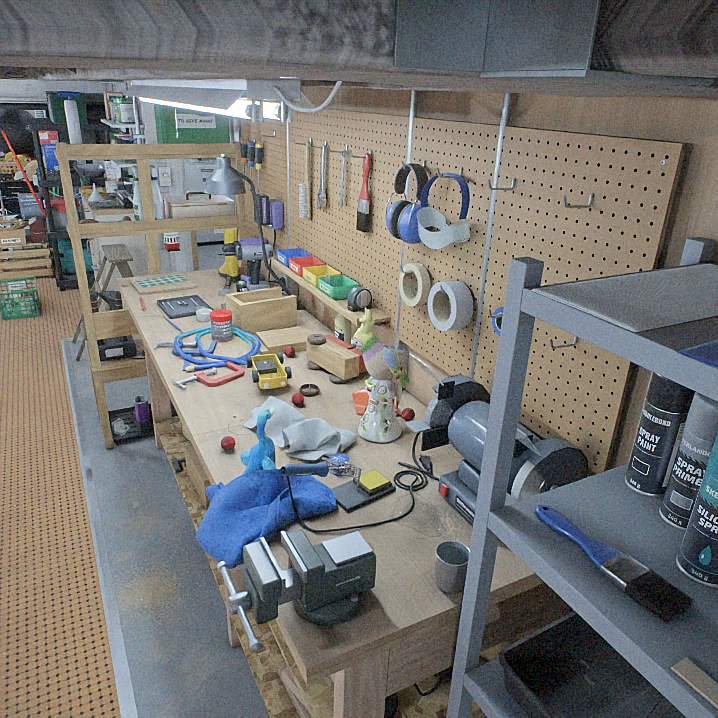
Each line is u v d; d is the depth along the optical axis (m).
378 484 1.313
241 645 1.821
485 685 0.987
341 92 1.854
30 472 2.829
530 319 0.758
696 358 0.543
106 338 2.997
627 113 0.985
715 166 0.871
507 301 0.760
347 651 0.945
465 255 1.388
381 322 1.807
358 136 1.748
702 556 0.739
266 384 1.693
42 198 6.339
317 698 1.357
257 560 0.944
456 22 0.182
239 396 1.713
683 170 0.915
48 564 2.295
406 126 1.519
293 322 2.220
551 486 1.096
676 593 0.716
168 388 1.760
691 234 0.920
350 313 1.729
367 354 1.443
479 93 1.296
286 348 1.958
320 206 2.014
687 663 0.638
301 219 2.238
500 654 0.967
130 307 2.363
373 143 1.678
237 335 2.134
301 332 2.090
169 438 2.849
